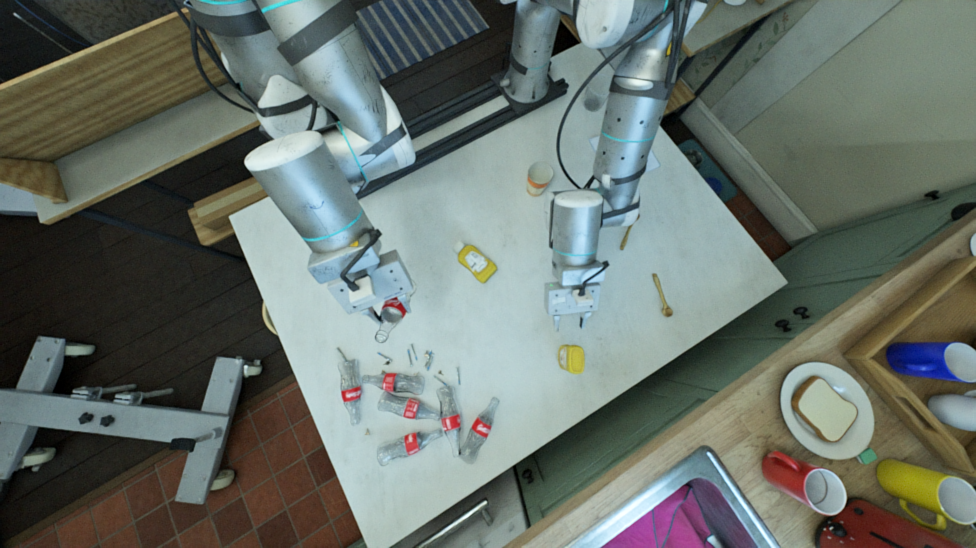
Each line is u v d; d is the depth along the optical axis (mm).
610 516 637
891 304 740
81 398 1324
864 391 695
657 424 825
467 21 2079
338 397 872
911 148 1163
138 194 1795
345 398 828
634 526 778
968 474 625
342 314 926
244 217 997
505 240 979
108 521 1420
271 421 1517
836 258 1172
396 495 817
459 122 1078
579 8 479
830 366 688
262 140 1876
